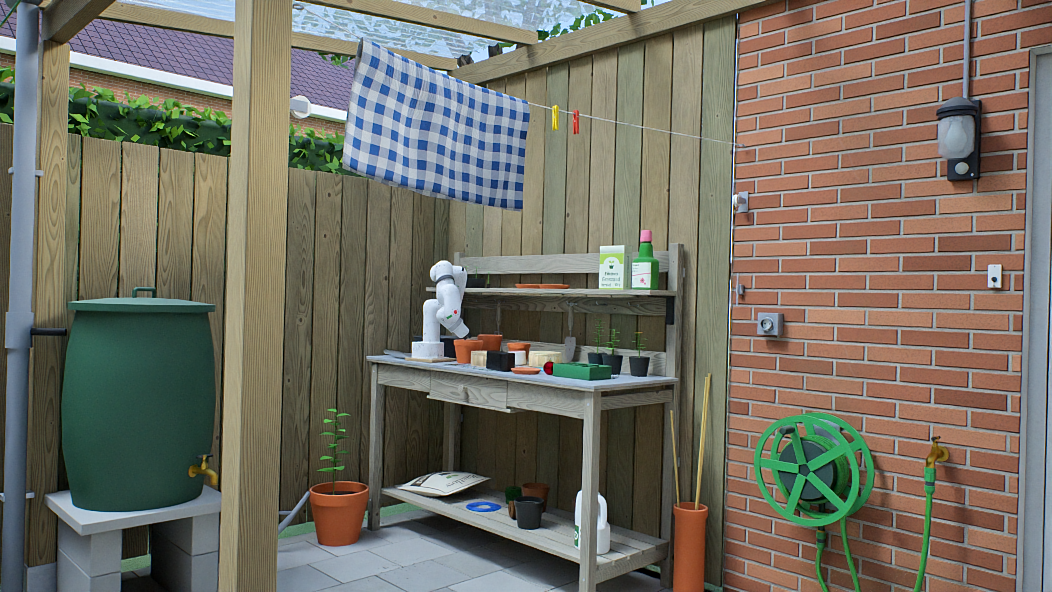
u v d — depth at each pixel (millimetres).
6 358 2892
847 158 2729
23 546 2805
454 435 4189
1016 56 2359
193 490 2855
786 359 2879
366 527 3896
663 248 3293
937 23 2524
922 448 2530
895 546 2588
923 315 2536
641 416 3359
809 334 2817
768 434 2737
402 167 1863
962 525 2444
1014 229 2354
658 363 3221
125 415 2643
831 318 2758
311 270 3772
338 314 3897
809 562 2804
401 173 1859
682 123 3236
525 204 3915
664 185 3296
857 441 2631
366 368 4004
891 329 2610
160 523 3060
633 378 3080
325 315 3831
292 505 3724
